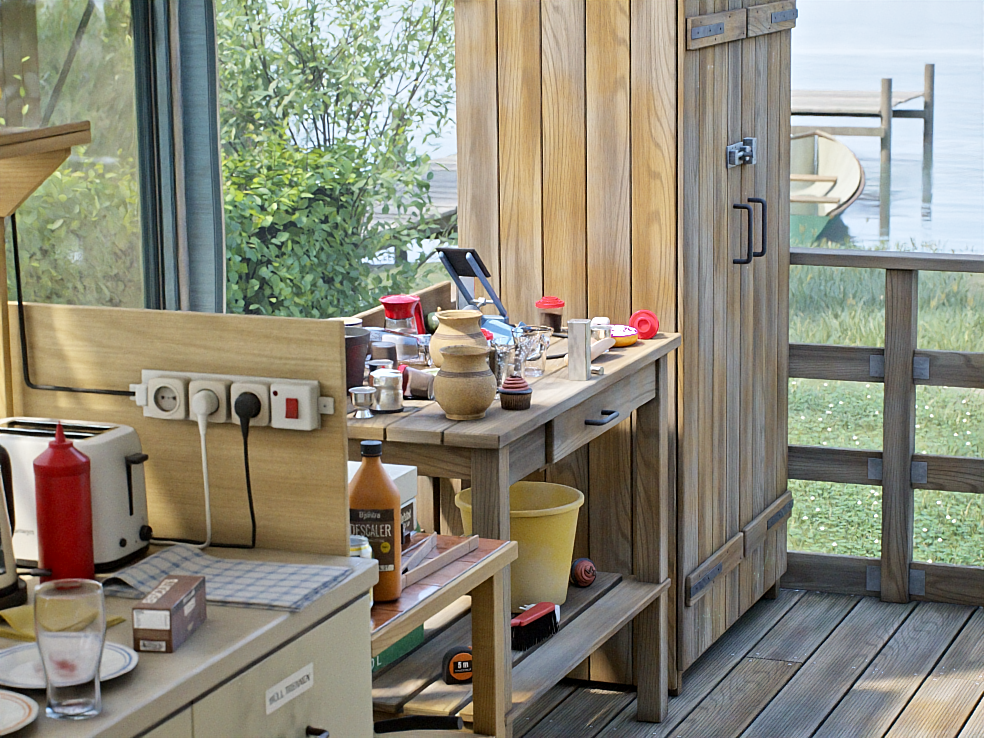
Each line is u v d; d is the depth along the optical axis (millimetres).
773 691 5727
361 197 10079
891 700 5651
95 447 3585
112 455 3605
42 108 17580
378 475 3899
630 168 5493
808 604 6413
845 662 5930
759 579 6230
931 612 6328
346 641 3618
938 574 6380
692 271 5549
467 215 5654
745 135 5882
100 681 3117
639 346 5281
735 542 5953
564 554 5249
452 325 4935
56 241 8094
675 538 5613
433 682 4844
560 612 5247
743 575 6089
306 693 3502
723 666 5916
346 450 3673
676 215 5478
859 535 9073
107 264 8604
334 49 10652
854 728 5467
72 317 3794
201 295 4482
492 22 5548
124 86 17293
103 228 8364
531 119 5555
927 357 6288
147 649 3233
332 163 10220
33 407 3850
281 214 9675
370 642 3698
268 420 3663
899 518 6367
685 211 5474
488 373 4569
